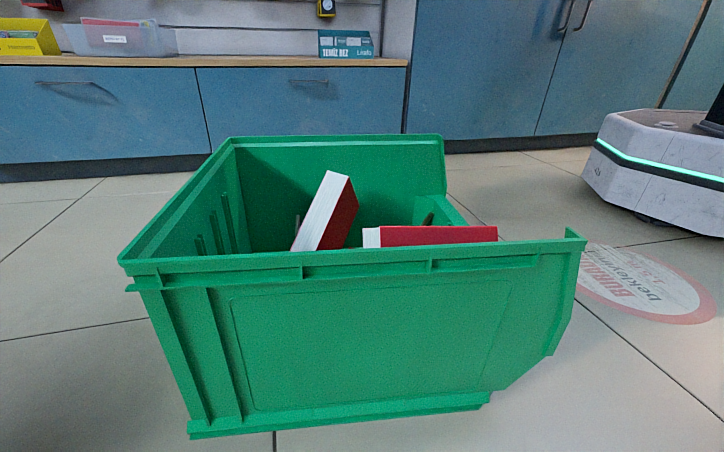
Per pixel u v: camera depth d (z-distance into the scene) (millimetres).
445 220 644
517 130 1416
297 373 367
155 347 517
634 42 1340
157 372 478
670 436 410
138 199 1006
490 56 1226
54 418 421
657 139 818
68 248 764
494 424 417
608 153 965
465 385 415
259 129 1162
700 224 783
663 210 837
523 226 880
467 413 429
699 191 772
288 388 379
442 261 307
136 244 291
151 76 1008
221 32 1287
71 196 1021
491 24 1170
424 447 392
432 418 423
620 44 1329
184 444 393
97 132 1049
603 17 1256
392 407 413
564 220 913
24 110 979
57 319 569
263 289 301
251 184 668
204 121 1106
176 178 1165
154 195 1033
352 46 1133
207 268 276
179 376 349
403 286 317
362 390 397
